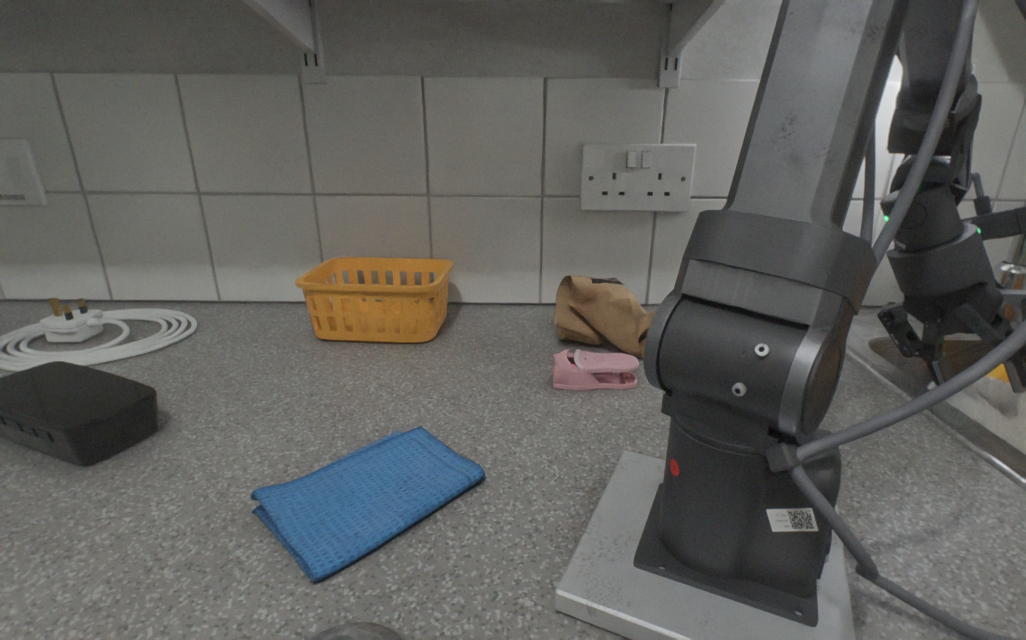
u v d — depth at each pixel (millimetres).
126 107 683
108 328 679
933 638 286
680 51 639
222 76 670
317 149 701
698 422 289
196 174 712
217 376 559
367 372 571
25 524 358
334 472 398
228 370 572
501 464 424
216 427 469
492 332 679
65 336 630
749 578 295
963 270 502
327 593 309
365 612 297
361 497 374
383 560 332
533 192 722
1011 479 411
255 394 524
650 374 294
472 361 599
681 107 686
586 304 617
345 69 673
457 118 689
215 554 335
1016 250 680
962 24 261
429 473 400
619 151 695
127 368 574
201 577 318
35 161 702
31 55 666
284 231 739
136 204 725
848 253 242
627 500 363
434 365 588
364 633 277
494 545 344
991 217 542
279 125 691
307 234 740
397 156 705
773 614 281
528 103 683
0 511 369
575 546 344
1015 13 656
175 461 423
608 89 678
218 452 435
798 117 254
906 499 389
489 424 478
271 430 466
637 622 277
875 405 516
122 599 304
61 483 397
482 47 666
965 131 460
